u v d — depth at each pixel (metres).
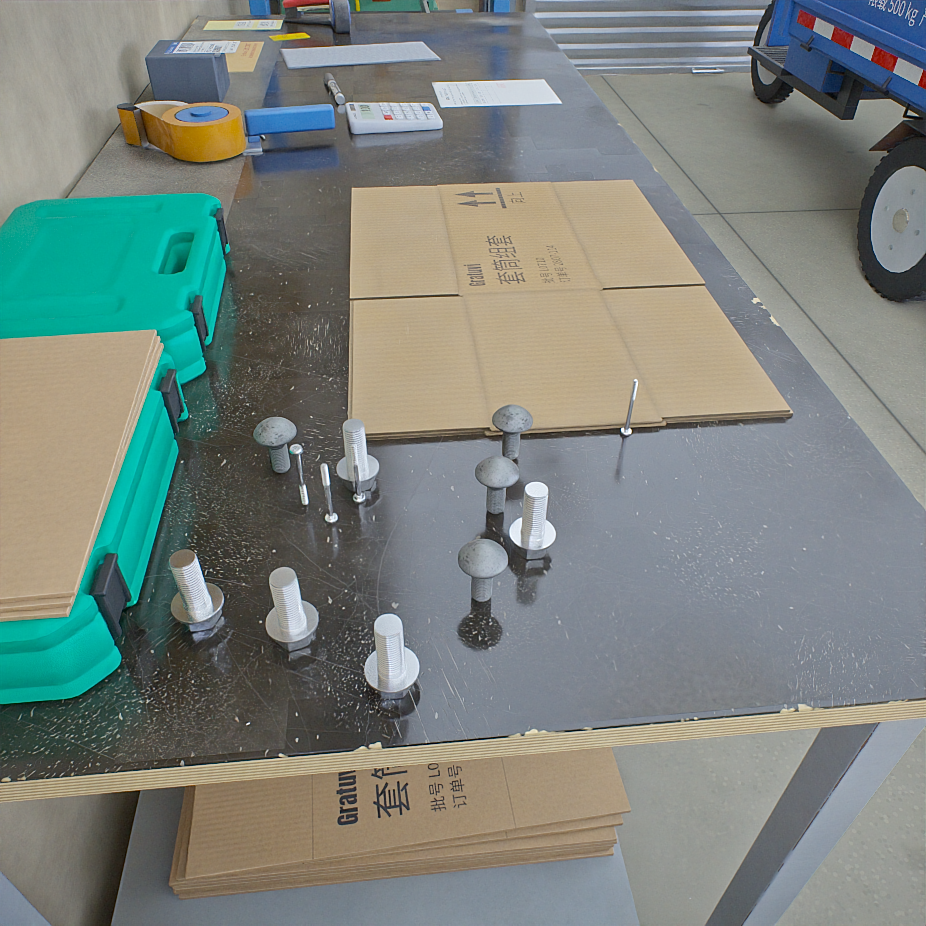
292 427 0.577
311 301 0.802
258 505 0.572
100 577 0.444
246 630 0.487
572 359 0.711
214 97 1.293
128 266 0.720
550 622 0.493
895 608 0.504
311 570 0.525
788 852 0.675
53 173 0.994
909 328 2.316
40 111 0.967
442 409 0.651
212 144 1.075
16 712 0.442
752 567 0.530
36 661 0.420
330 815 0.970
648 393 0.672
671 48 4.345
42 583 0.416
